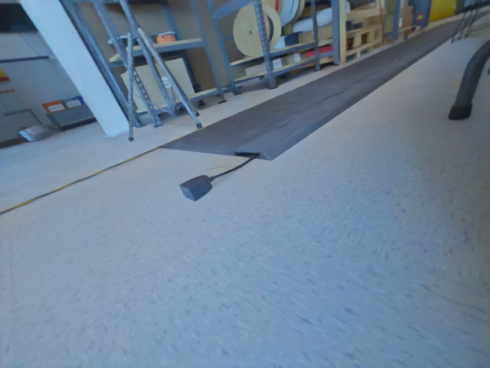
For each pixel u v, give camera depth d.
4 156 2.242
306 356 0.173
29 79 3.615
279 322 0.199
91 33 1.434
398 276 0.210
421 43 1.972
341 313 0.193
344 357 0.167
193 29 1.992
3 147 3.549
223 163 0.590
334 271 0.230
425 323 0.174
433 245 0.230
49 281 0.331
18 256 0.418
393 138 0.473
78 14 1.353
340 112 0.739
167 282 0.272
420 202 0.288
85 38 1.478
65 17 1.361
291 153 0.538
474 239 0.225
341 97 0.861
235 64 2.080
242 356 0.183
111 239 0.391
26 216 0.595
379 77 1.033
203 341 0.201
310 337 0.183
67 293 0.299
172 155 0.784
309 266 0.243
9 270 0.384
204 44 1.643
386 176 0.357
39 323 0.267
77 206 0.571
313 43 2.166
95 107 1.550
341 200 0.331
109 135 1.674
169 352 0.200
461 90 0.451
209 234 0.336
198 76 2.110
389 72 1.083
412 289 0.197
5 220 0.606
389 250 0.236
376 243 0.248
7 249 0.454
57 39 1.352
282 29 2.823
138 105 1.645
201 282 0.260
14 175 1.178
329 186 0.372
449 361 0.153
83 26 1.396
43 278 0.341
